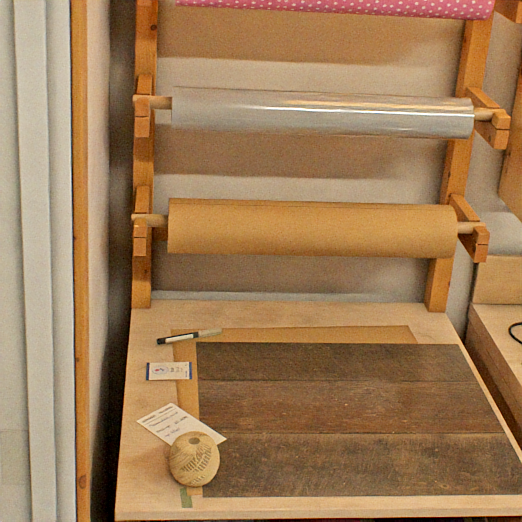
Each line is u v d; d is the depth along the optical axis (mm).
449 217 1744
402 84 1880
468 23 1802
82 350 1183
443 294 2005
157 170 1904
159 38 1799
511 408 1820
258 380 1728
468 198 1993
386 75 1870
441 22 1837
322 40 1830
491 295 2063
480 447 1584
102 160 1662
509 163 1919
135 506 1396
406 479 1493
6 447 1222
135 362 1760
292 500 1431
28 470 1240
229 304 1993
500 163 1968
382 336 1910
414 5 1568
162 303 1978
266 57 1833
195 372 1741
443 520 1643
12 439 1218
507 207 2010
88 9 1277
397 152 1937
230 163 1913
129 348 1804
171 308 1960
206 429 1578
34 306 1135
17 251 1116
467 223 1778
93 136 1432
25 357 1174
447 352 1866
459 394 1729
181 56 1816
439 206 1767
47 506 1254
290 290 2041
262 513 1411
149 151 1818
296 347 1846
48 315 1141
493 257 2026
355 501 1439
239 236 1695
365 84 1873
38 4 995
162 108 1629
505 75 1893
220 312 1958
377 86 1877
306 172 1936
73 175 1091
